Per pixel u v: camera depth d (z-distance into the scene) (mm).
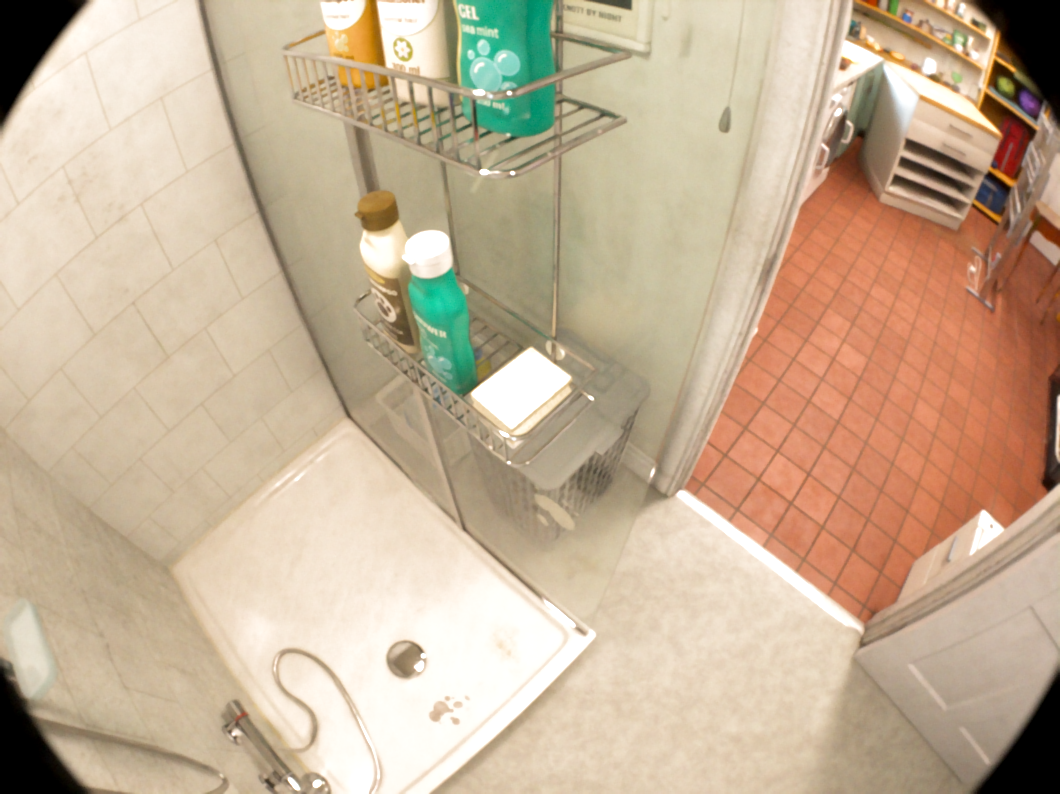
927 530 1632
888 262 2547
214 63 782
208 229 1045
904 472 1788
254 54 863
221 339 1249
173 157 864
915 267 2540
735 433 1923
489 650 1398
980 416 1924
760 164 822
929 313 2317
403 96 347
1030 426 1872
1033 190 1697
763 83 723
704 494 1786
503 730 1351
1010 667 771
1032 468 1731
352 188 1322
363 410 1886
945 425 1906
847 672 1369
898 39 2927
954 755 1016
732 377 1299
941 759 1085
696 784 1217
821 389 2033
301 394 1603
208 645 1291
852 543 1639
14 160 534
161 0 597
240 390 1393
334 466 1742
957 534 1284
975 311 2349
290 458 1716
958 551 1202
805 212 2778
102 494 1122
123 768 461
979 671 882
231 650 1333
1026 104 2102
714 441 1906
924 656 1077
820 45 590
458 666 1369
